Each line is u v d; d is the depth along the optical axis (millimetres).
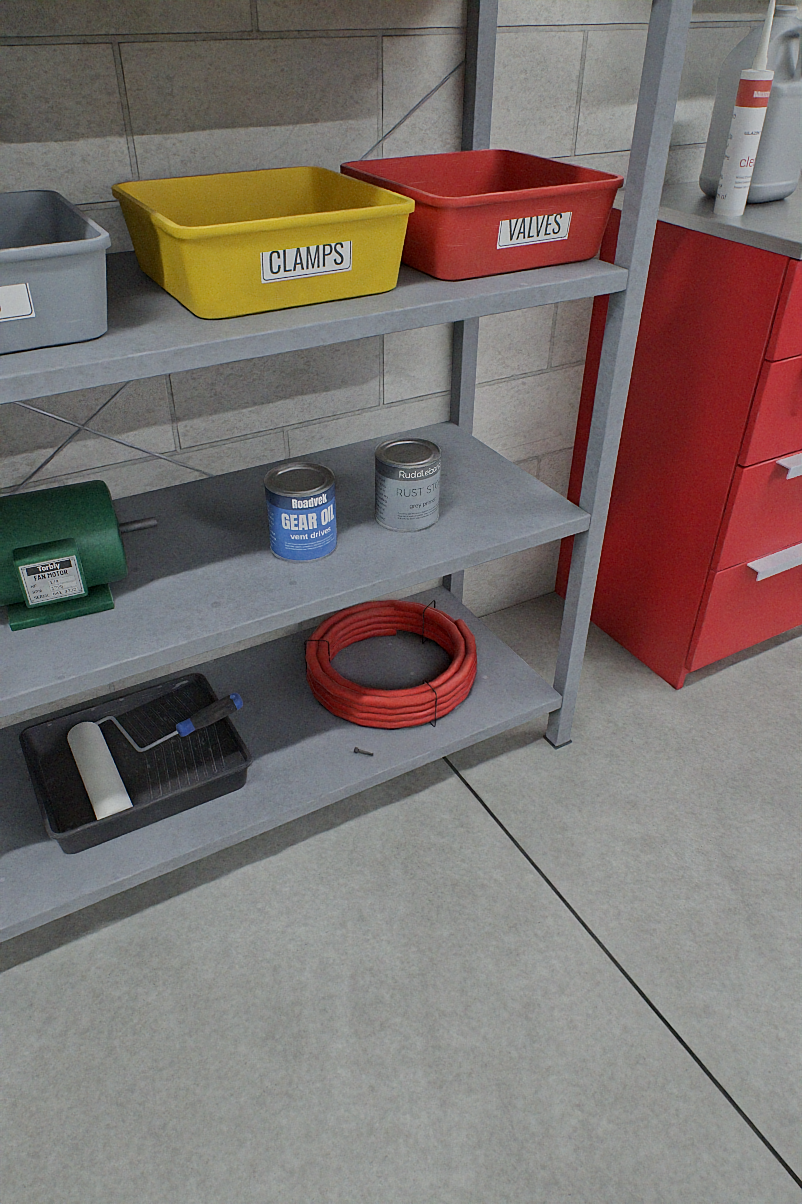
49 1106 1210
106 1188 1127
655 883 1511
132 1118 1197
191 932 1431
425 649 1818
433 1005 1330
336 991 1348
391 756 1566
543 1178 1138
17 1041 1283
